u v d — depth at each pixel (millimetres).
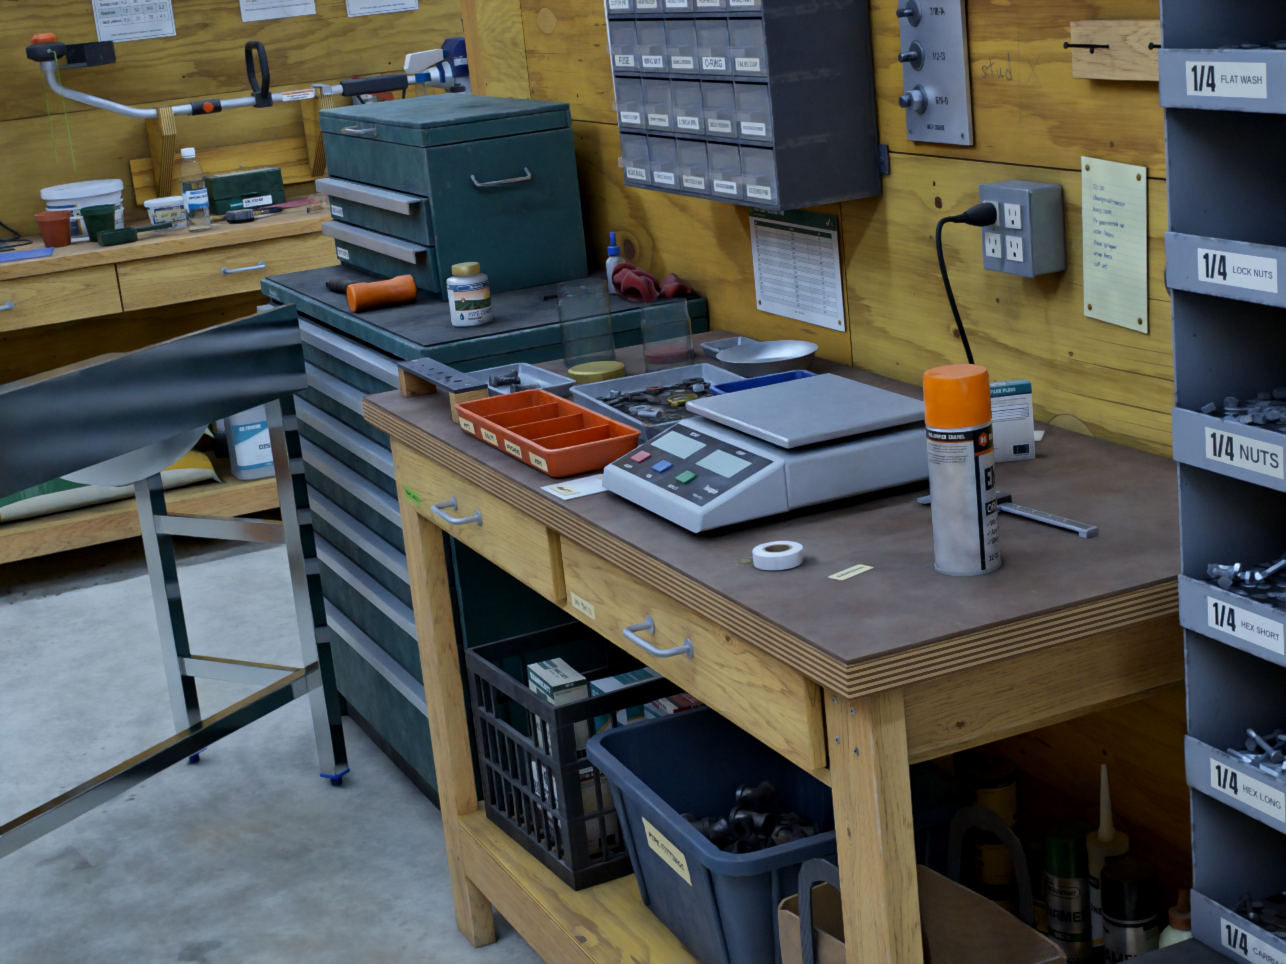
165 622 4171
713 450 2377
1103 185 2399
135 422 3490
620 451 2599
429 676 3268
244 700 3899
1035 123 2506
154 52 5863
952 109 2648
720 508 2248
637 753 2921
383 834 3815
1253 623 1819
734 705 2131
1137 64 2271
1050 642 1939
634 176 3229
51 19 5733
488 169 3653
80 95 5608
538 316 3429
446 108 3856
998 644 1915
